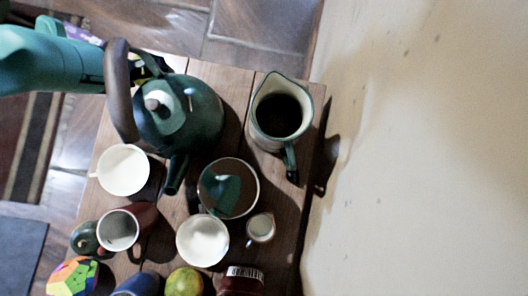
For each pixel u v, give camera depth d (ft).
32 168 4.194
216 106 1.548
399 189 0.768
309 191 2.068
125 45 0.979
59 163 4.222
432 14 0.791
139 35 4.345
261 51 4.331
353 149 1.241
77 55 1.020
